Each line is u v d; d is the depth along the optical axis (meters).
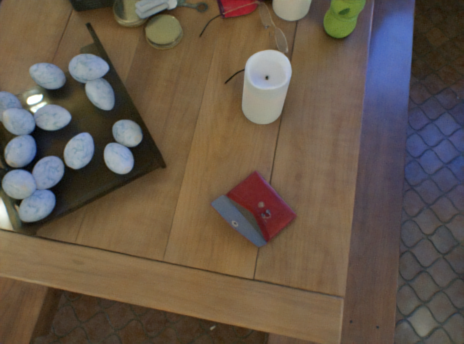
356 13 0.744
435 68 1.664
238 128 0.757
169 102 0.773
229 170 0.730
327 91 0.783
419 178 1.512
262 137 0.751
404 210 1.474
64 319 1.345
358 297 0.944
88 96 0.728
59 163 0.688
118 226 0.696
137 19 0.814
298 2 0.786
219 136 0.751
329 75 0.794
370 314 0.932
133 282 0.667
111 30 0.824
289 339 0.914
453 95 1.624
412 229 1.451
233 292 0.663
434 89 1.633
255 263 0.678
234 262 0.678
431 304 1.369
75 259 0.678
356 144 0.748
